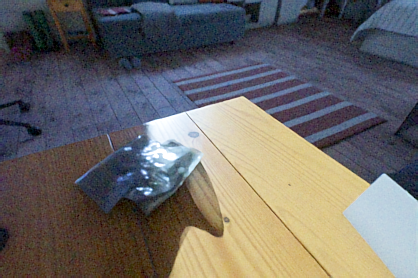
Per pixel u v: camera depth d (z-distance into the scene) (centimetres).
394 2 263.5
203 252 24.1
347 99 205.1
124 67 248.1
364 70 256.7
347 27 405.2
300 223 27.0
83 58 268.7
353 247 25.1
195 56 287.7
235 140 38.8
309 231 26.3
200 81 229.4
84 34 288.0
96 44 309.7
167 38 275.3
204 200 29.0
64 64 252.8
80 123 168.4
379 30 277.7
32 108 182.4
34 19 282.8
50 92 203.2
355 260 24.1
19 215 27.3
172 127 41.4
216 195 29.7
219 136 39.6
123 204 28.5
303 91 215.4
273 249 24.5
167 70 250.5
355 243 25.5
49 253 24.0
